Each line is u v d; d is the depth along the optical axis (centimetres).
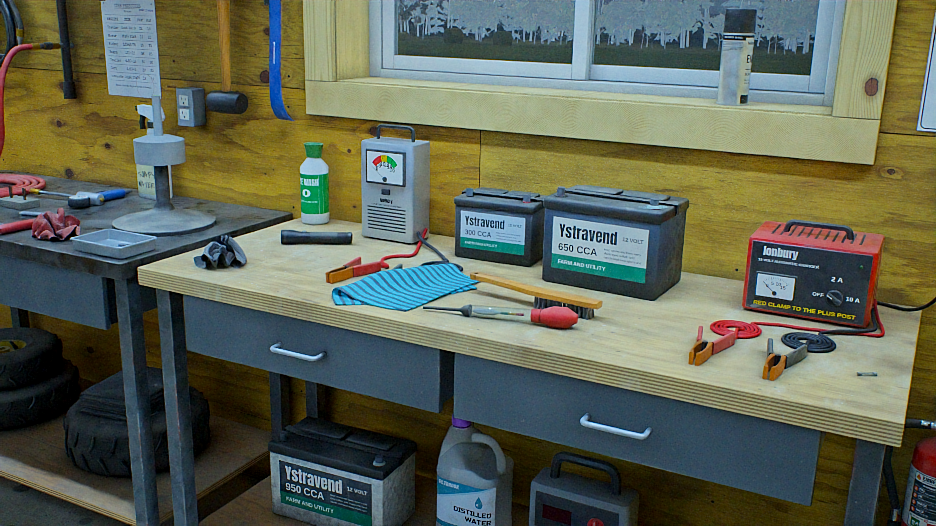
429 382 172.6
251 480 286.3
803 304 173.7
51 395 276.7
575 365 154.9
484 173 224.4
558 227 191.1
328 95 238.5
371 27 247.0
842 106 181.4
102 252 207.3
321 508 223.9
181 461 212.9
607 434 157.4
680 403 149.7
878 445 137.4
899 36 175.4
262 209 257.2
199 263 202.4
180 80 263.6
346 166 243.4
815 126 184.6
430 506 235.9
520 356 159.5
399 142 219.3
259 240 224.2
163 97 268.2
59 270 215.6
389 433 258.2
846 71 179.6
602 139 206.3
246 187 261.5
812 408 137.7
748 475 147.1
